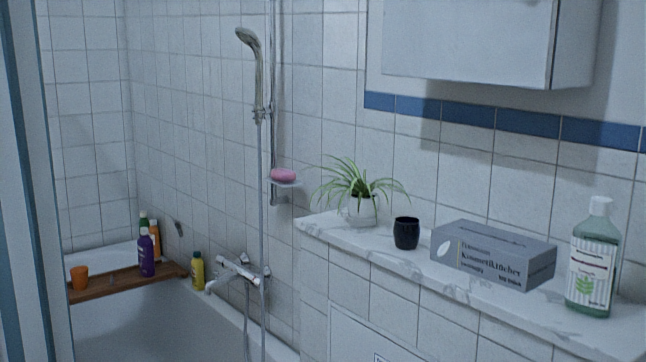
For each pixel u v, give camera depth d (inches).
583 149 43.81
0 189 45.76
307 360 62.76
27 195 47.02
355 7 60.93
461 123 52.31
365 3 59.69
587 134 43.34
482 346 43.50
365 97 61.67
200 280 97.77
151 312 112.08
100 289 96.32
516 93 47.92
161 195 109.76
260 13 74.90
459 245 46.88
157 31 100.37
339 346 57.57
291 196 75.50
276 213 78.96
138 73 109.81
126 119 115.52
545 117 45.80
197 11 88.06
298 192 74.12
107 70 111.33
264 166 79.59
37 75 47.81
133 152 117.76
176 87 97.72
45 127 49.07
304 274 60.77
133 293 115.26
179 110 98.12
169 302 106.14
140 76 109.26
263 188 80.64
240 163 84.62
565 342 37.47
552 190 46.31
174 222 106.80
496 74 41.75
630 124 40.83
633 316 39.98
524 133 47.46
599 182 43.22
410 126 57.30
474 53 42.96
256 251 84.74
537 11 38.59
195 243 100.94
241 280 89.68
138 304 114.78
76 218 113.38
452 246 47.42
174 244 108.32
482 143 50.91
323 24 65.40
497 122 49.32
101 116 112.39
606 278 38.62
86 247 115.76
